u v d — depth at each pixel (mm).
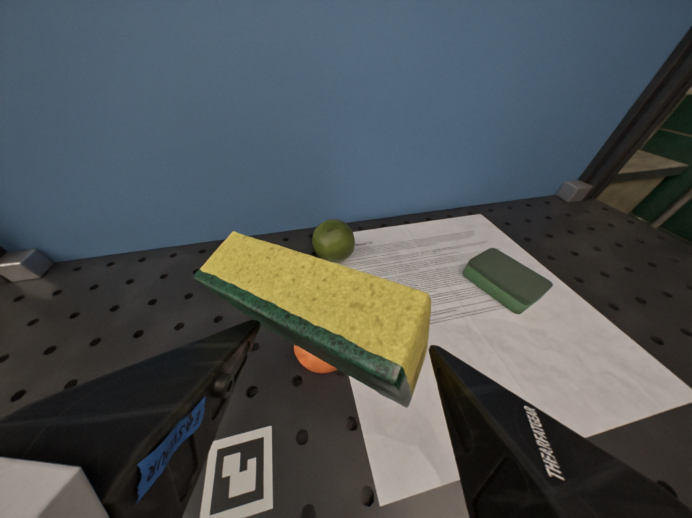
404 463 210
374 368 63
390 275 376
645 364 272
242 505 192
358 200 453
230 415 239
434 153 420
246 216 424
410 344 65
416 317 68
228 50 273
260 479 204
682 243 429
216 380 60
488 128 410
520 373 266
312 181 406
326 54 295
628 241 434
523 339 295
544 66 360
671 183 798
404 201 479
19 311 332
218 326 312
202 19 252
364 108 346
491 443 54
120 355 285
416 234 454
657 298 340
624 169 734
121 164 327
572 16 324
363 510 190
